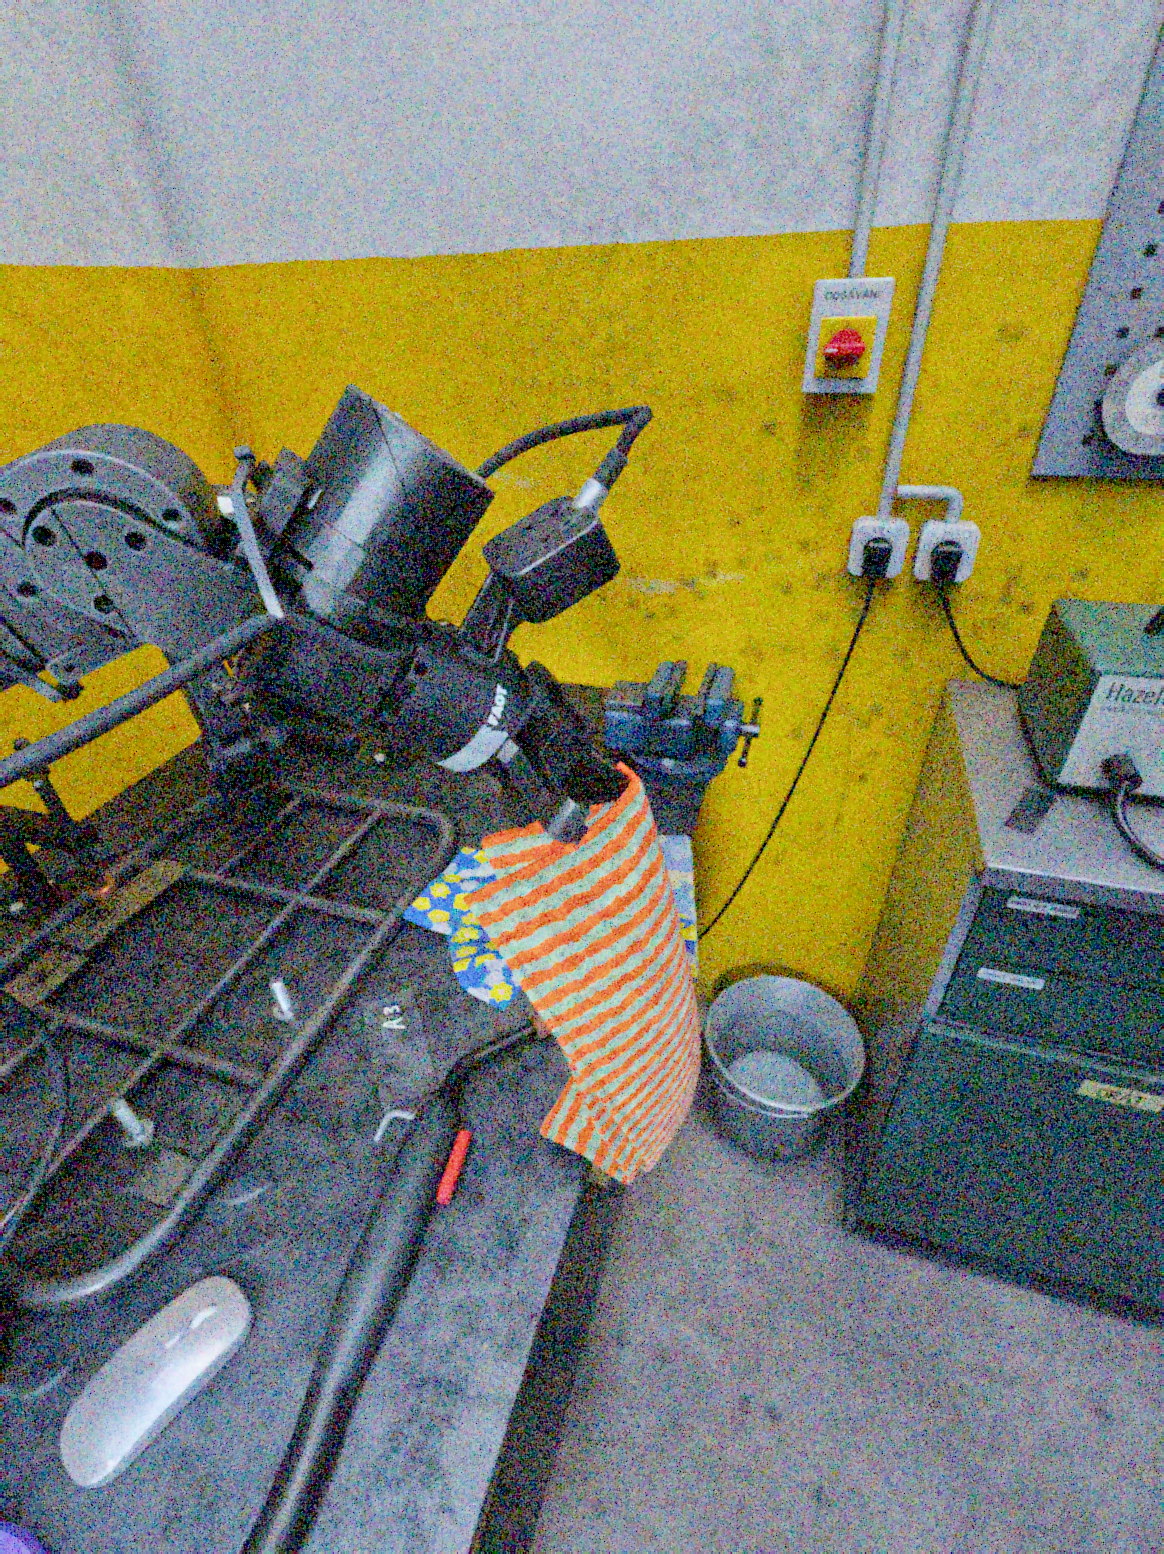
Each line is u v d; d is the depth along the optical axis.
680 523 1.116
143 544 0.221
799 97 0.814
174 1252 0.518
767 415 0.998
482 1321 0.477
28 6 0.873
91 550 0.215
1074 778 0.833
